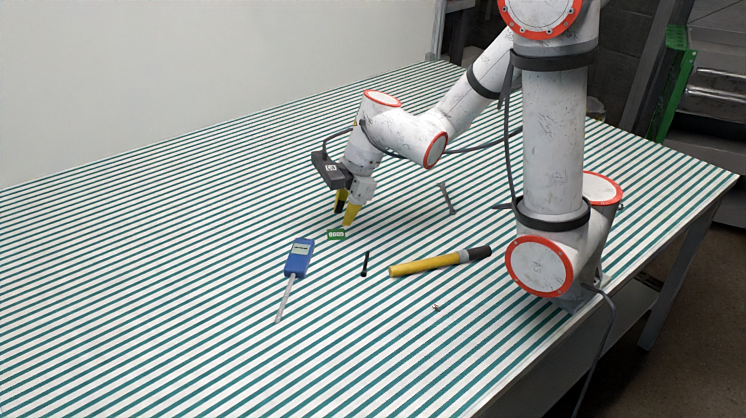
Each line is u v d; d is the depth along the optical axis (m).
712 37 2.408
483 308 1.077
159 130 1.536
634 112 2.902
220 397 0.889
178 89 1.520
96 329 0.991
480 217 1.323
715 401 1.777
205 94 1.583
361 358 0.964
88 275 1.102
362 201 1.154
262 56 1.655
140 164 1.446
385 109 1.081
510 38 0.956
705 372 1.869
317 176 1.438
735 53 2.311
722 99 2.188
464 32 2.414
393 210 1.330
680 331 2.016
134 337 0.980
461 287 1.122
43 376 0.907
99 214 1.264
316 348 0.978
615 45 2.862
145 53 1.416
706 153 2.332
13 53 1.223
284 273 1.114
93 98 1.379
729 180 1.516
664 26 2.650
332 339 0.996
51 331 0.983
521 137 1.668
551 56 0.764
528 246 0.918
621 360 1.893
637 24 2.747
